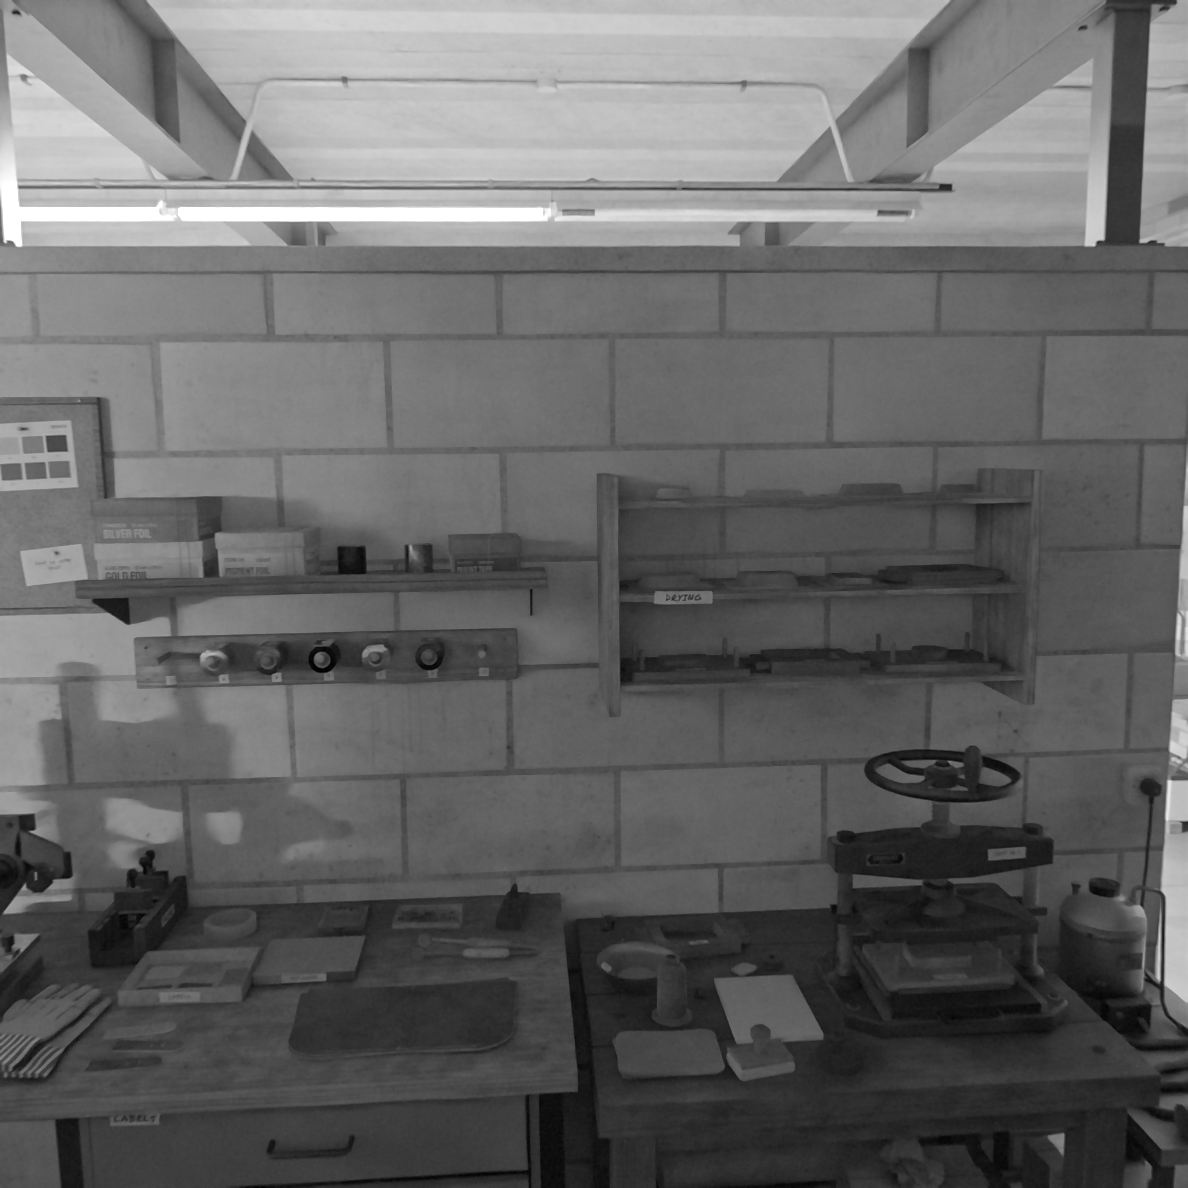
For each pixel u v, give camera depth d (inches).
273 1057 66.16
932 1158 82.97
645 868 91.21
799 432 87.30
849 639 89.84
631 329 85.27
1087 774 92.83
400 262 82.90
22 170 177.28
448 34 122.41
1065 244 241.89
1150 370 88.64
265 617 86.17
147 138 118.16
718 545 88.05
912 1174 78.82
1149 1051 82.32
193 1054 66.59
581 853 90.60
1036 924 73.21
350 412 84.61
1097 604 90.94
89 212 135.79
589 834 90.44
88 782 86.95
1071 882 89.16
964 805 92.40
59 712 85.99
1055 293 87.28
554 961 78.17
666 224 227.00
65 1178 65.02
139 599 85.30
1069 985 87.97
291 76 135.18
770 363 86.38
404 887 89.89
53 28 95.20
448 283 83.87
